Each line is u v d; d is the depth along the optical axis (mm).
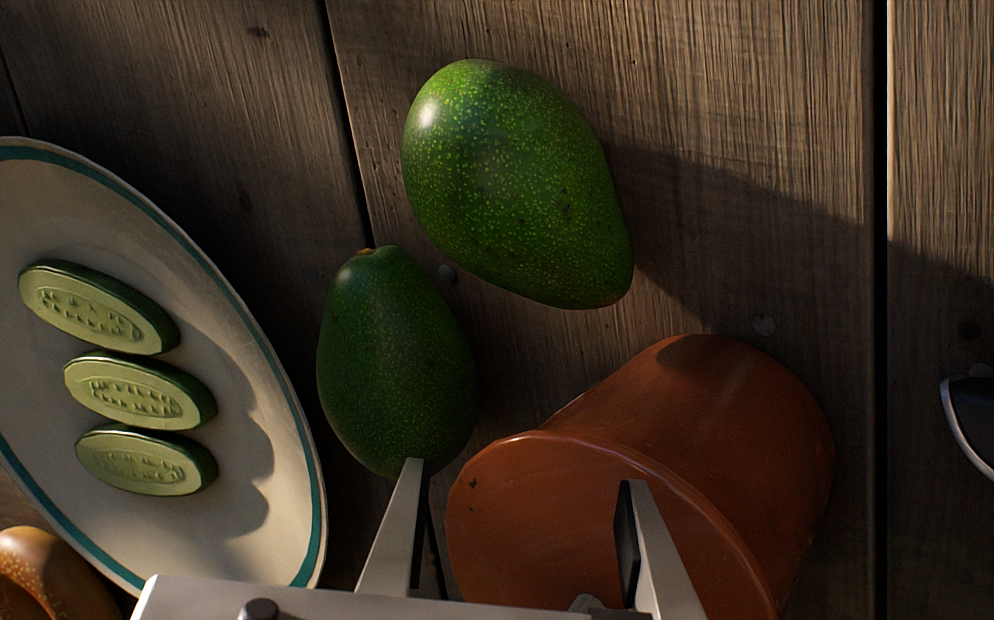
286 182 460
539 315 420
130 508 623
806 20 321
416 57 398
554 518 325
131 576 632
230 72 449
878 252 345
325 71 423
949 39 303
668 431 326
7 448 643
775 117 338
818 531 396
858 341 356
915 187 325
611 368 413
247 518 568
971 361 339
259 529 563
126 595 689
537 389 437
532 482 325
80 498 637
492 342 438
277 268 485
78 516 640
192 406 538
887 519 380
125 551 631
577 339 416
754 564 301
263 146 457
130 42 472
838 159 334
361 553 544
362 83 416
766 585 302
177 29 454
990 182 314
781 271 359
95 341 557
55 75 507
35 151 504
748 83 338
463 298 436
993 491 354
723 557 301
